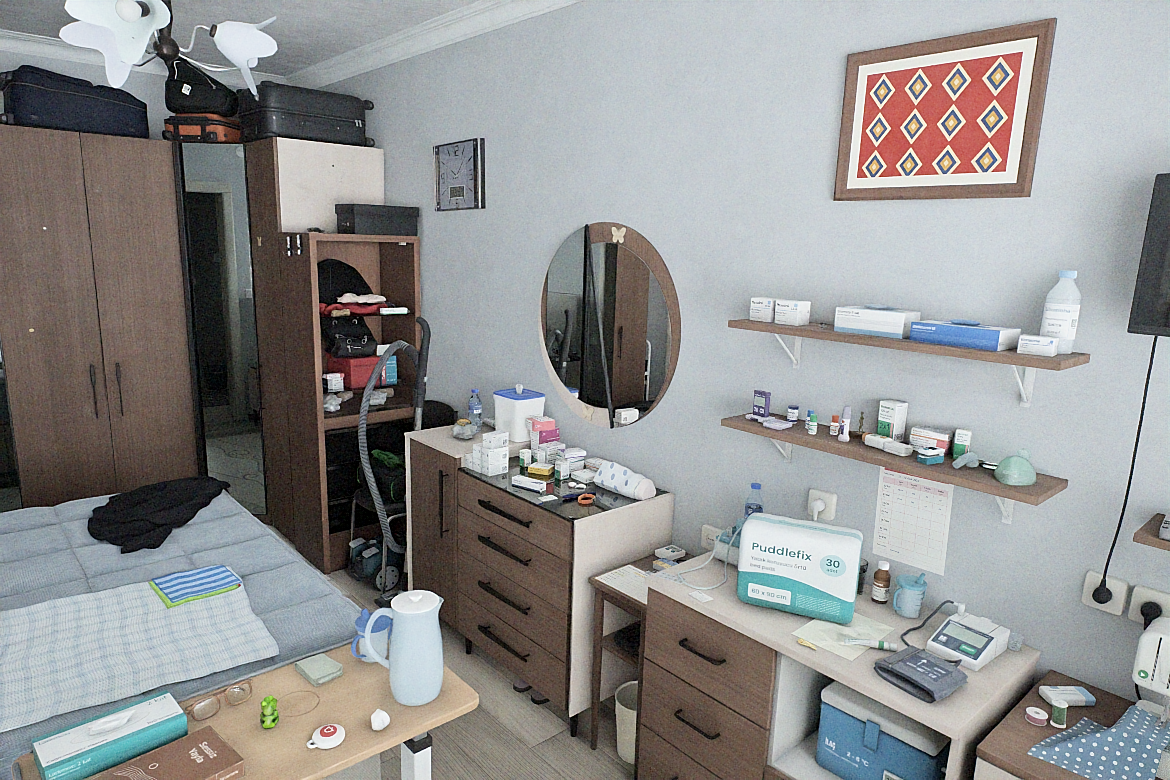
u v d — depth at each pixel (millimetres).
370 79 4214
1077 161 1716
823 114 2174
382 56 4038
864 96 2066
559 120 3047
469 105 3514
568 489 2797
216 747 1354
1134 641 1741
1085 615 1811
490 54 3345
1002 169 1827
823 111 2173
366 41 3905
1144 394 1602
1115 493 1735
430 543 3260
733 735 2040
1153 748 1473
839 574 1927
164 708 1443
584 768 2553
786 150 2279
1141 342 1664
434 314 3981
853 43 2082
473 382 3768
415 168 3954
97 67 4287
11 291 3756
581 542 2499
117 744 1343
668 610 2175
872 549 2216
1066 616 1843
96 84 4298
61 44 4108
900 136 2004
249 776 1331
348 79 4418
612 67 2788
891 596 2147
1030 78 1759
